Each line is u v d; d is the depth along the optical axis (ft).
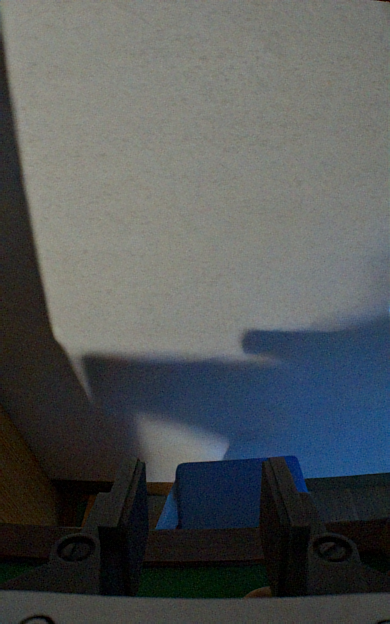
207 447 3.567
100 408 3.205
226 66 1.773
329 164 2.071
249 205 2.211
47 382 3.013
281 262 2.437
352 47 1.716
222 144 2.003
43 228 2.253
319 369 3.008
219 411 3.262
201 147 2.011
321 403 3.253
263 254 2.401
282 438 3.527
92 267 2.421
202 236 2.320
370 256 2.422
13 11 1.587
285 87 1.833
